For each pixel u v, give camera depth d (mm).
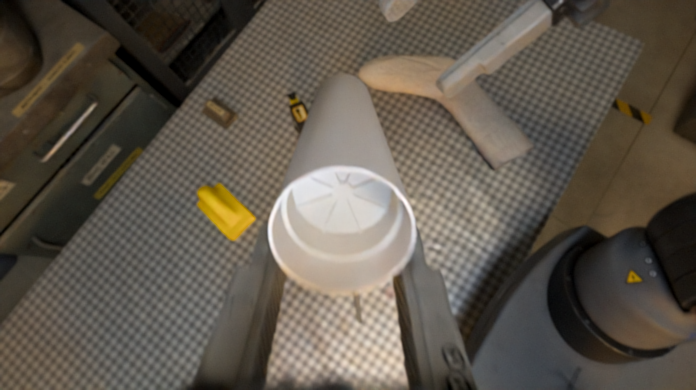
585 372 488
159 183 827
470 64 223
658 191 1503
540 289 520
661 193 1500
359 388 56
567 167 764
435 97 807
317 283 131
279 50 897
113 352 735
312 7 923
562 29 851
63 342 748
